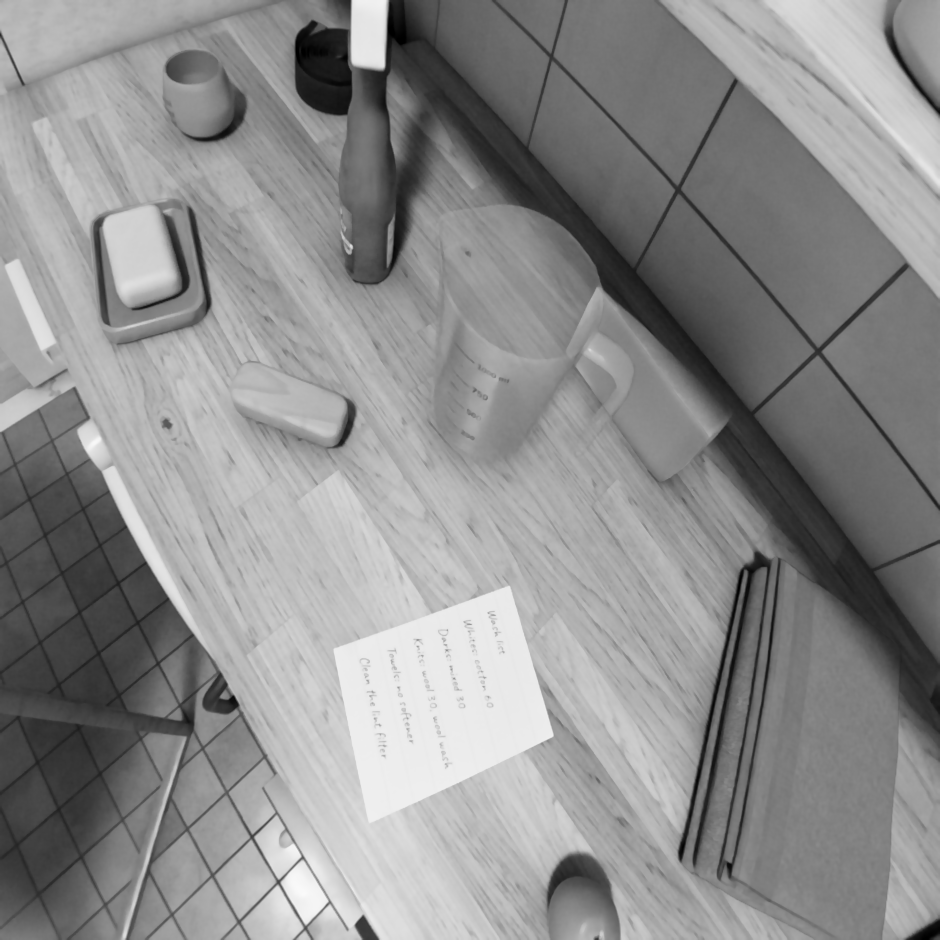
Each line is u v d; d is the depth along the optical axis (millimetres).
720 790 364
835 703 389
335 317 467
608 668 410
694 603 449
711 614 450
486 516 432
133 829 979
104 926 906
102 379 395
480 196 570
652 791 382
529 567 425
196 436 397
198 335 429
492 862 341
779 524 505
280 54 585
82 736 1013
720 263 501
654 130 488
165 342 419
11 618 1052
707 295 530
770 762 359
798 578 429
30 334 1137
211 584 362
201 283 430
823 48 141
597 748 385
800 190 410
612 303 438
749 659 404
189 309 418
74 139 473
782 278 459
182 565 361
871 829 360
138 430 388
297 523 393
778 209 432
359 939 1008
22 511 1135
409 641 381
